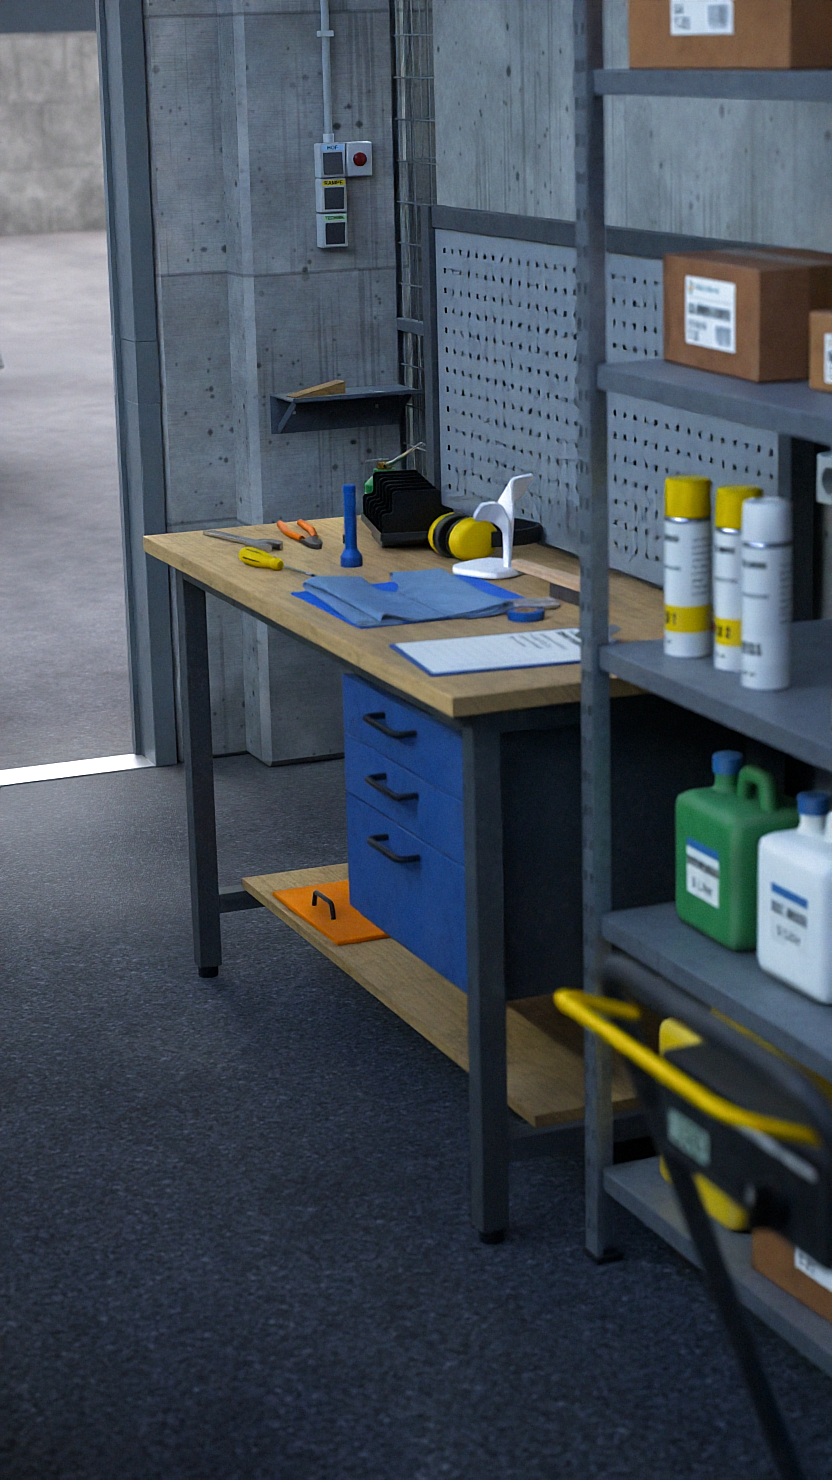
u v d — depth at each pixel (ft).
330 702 23.055
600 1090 13.413
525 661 13.592
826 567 13.746
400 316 22.530
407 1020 15.414
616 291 15.159
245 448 22.453
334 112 21.928
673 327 12.479
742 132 13.996
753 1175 7.799
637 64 12.049
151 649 22.887
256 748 23.107
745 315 11.781
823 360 11.400
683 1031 12.991
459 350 17.262
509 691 13.070
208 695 17.483
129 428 22.683
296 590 15.539
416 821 14.056
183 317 22.372
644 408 15.017
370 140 22.095
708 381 11.885
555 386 16.029
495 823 13.346
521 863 13.627
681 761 13.849
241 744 23.400
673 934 12.898
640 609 14.800
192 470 22.691
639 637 14.125
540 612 14.564
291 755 23.025
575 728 13.575
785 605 11.859
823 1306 11.878
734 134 14.074
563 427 15.995
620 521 15.454
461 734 13.470
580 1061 14.600
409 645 14.011
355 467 22.673
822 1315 11.899
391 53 22.000
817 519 13.772
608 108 15.341
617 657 12.702
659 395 12.006
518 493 15.946
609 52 15.247
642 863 13.894
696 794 12.816
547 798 13.602
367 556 16.490
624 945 12.998
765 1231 12.244
